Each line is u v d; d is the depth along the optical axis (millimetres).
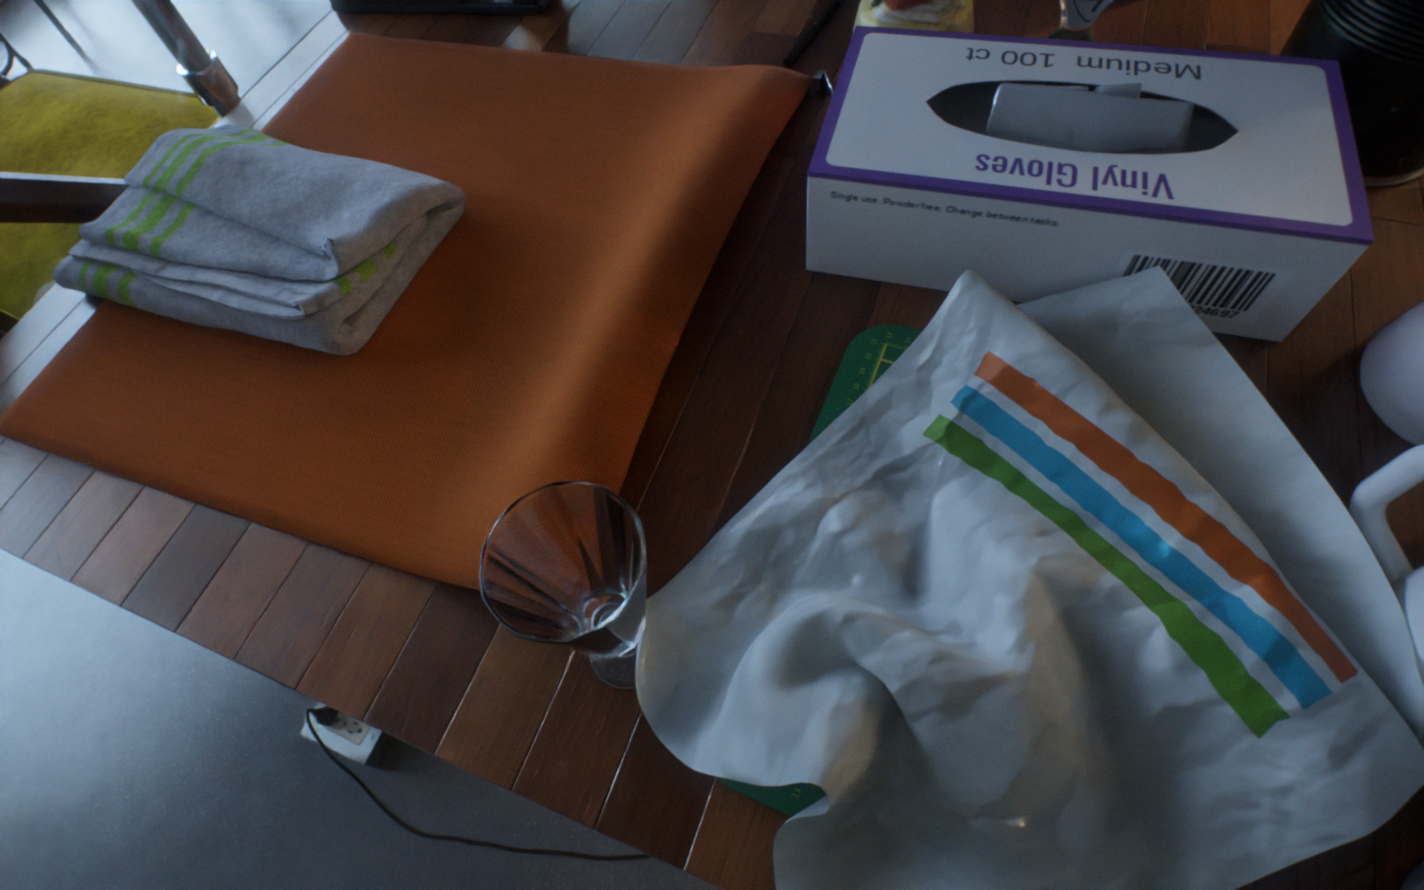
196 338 445
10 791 1076
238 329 429
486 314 427
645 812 286
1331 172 321
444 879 954
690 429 373
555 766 298
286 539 367
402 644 332
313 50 604
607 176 475
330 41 608
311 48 606
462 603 339
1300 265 320
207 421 409
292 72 591
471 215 473
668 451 368
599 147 492
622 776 293
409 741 310
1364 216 307
